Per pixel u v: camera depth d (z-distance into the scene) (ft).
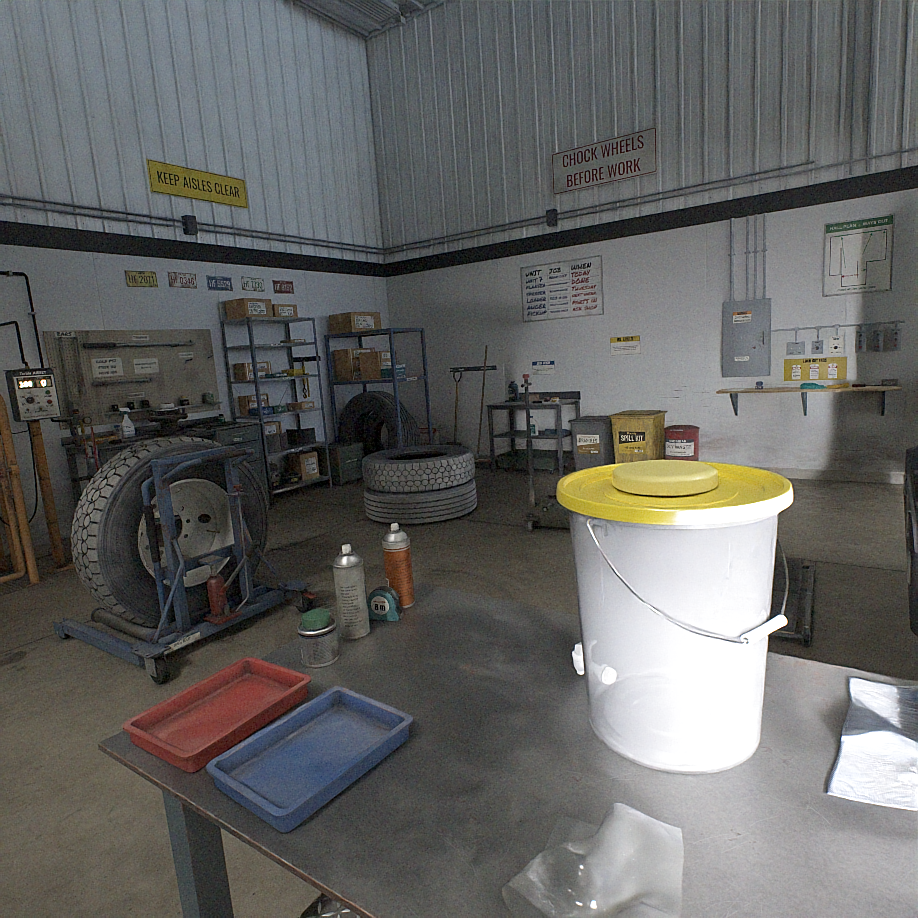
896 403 18.141
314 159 24.500
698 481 2.809
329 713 3.423
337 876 2.352
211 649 10.665
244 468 11.875
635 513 2.525
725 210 19.746
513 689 3.562
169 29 19.432
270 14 22.539
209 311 21.014
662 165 20.646
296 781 2.885
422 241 26.512
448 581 13.075
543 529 16.320
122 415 18.684
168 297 19.809
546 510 16.163
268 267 22.914
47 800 7.104
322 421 25.394
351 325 24.358
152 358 19.372
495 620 4.489
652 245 21.284
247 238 22.114
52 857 6.246
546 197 23.148
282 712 3.464
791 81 18.213
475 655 3.992
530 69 22.635
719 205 19.819
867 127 17.286
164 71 19.403
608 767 2.852
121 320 18.633
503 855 2.396
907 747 2.722
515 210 23.961
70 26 17.169
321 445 24.616
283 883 5.743
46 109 16.772
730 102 19.139
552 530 16.176
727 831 2.436
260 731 3.127
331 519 18.886
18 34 16.112
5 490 14.147
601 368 23.107
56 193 17.056
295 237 23.715
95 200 17.892
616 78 20.989
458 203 25.316
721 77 19.209
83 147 17.563
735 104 19.132
